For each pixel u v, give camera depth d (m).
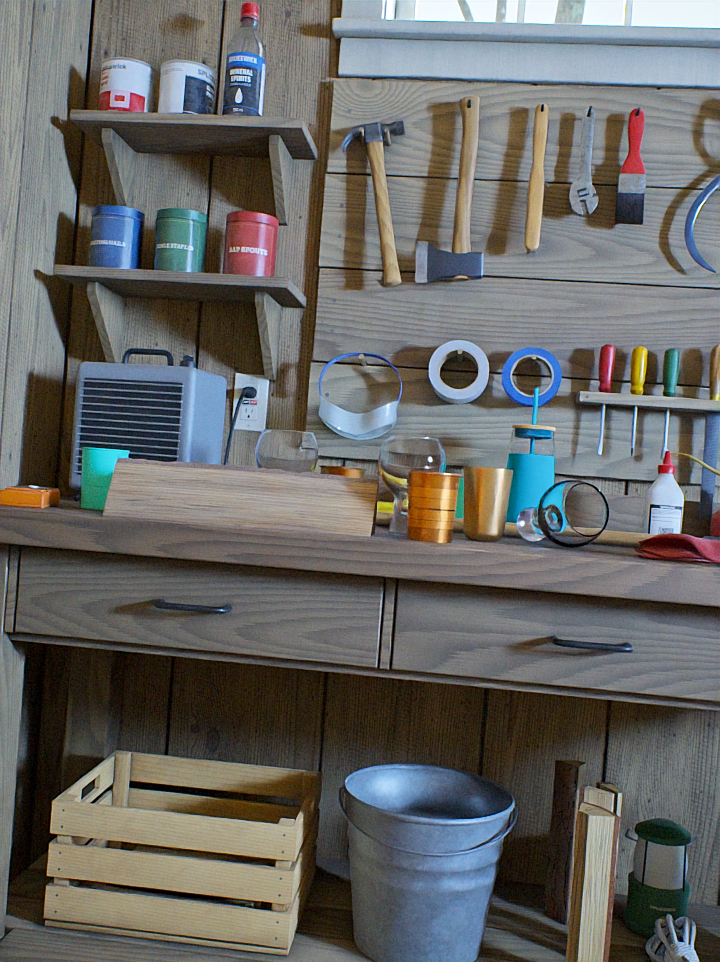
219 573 1.415
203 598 1.418
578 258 1.901
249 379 1.987
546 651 1.364
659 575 1.298
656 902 1.696
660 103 1.884
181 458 1.737
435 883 1.498
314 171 1.980
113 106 1.877
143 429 1.755
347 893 1.789
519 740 1.931
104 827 1.556
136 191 2.020
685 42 1.868
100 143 1.976
